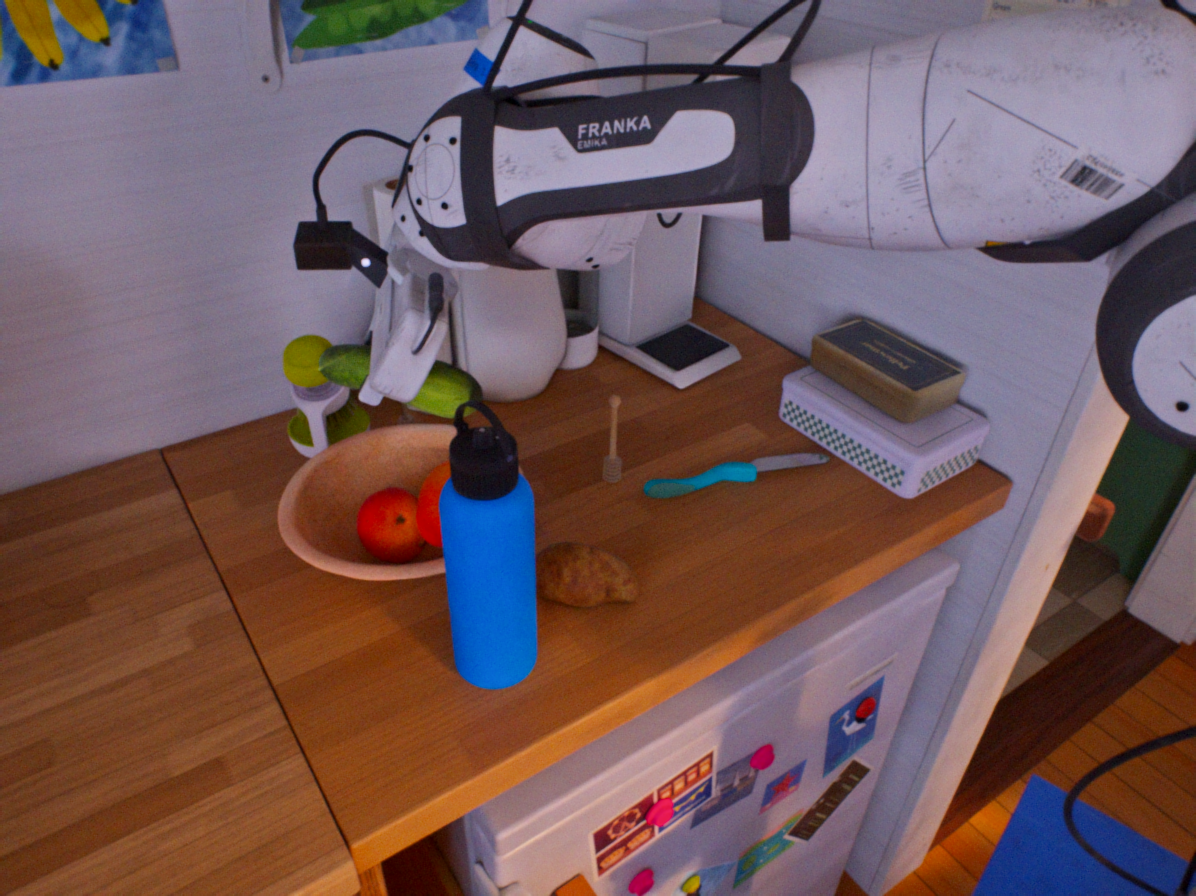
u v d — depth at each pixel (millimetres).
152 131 861
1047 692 1891
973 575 1110
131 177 871
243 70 879
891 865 1452
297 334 1056
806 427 1058
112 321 929
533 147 489
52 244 861
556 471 1003
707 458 1028
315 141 954
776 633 849
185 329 977
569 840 787
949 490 986
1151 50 368
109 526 912
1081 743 1793
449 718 726
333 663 771
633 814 834
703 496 970
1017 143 394
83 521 918
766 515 945
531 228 520
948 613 1166
